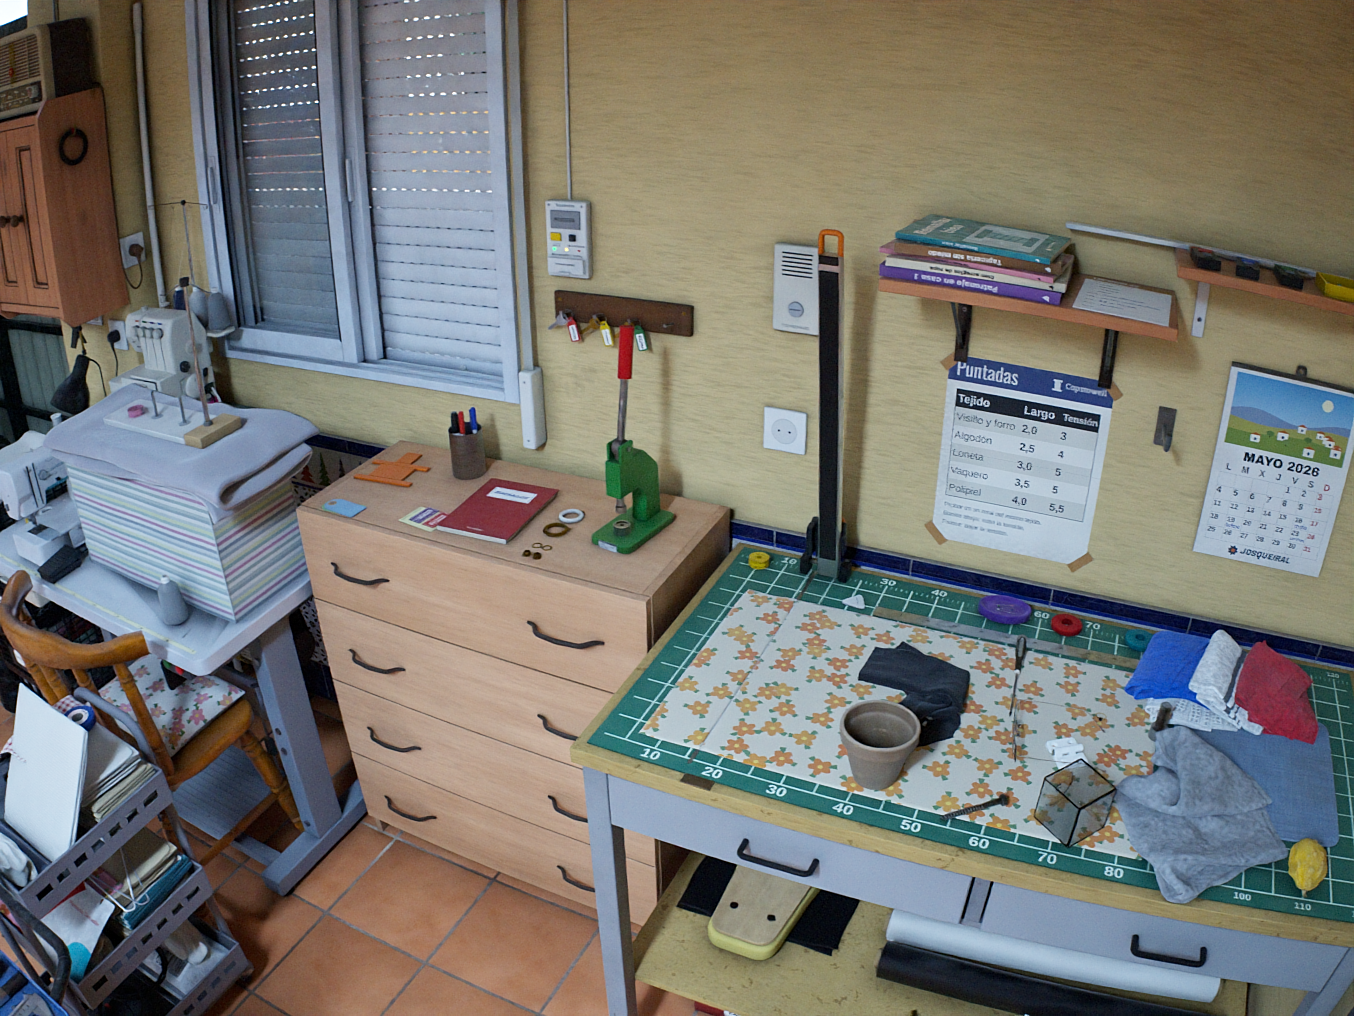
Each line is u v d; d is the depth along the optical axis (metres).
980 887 1.347
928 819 1.366
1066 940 1.302
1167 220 1.481
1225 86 1.340
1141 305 1.425
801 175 1.719
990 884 1.443
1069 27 1.412
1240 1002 1.642
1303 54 1.254
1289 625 1.661
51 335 3.027
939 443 1.828
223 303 2.360
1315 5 1.207
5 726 2.733
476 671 2.010
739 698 1.618
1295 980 1.162
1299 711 1.441
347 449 2.461
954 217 1.639
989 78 1.508
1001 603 1.827
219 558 1.921
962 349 1.730
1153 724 1.486
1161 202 1.473
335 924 2.204
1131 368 1.614
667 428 2.060
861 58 1.581
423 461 2.237
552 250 1.966
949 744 1.505
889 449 1.876
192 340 1.858
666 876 2.122
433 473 2.183
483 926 2.234
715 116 1.734
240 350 2.505
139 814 1.629
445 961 2.132
